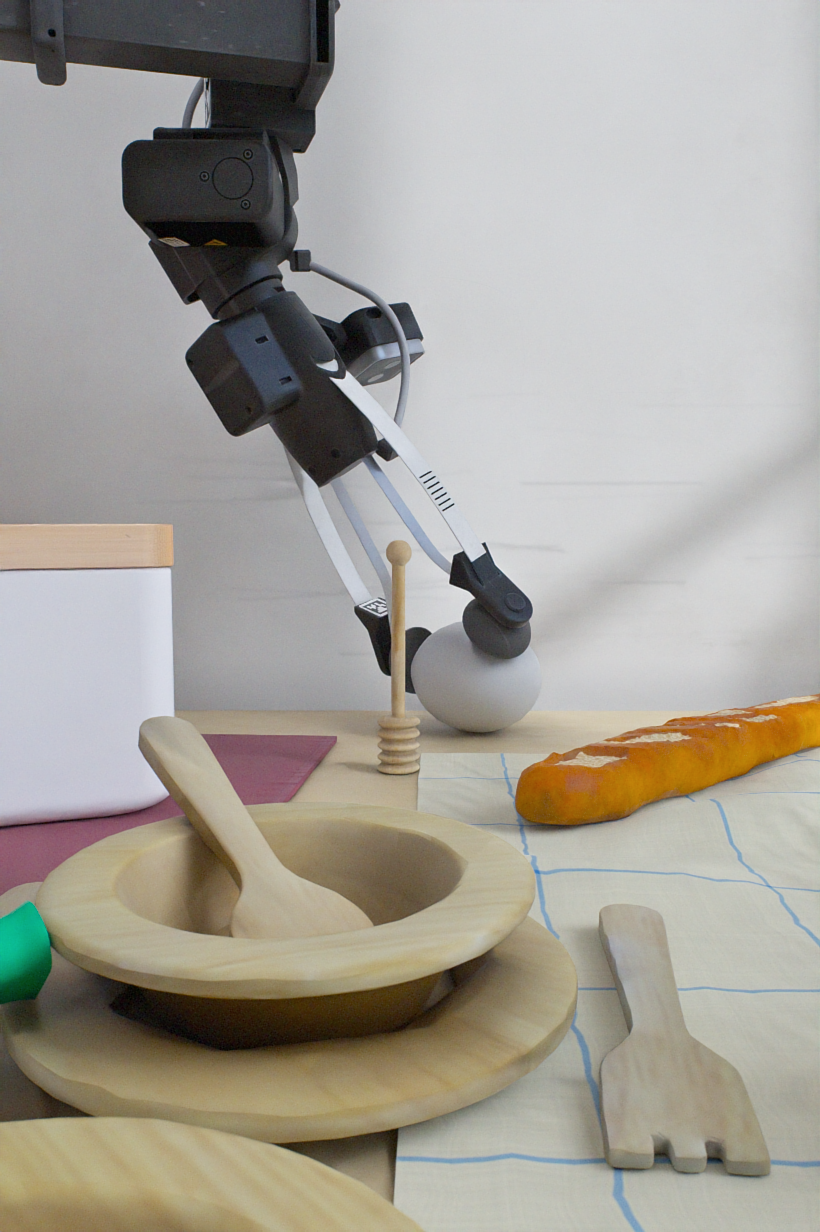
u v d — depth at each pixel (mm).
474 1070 209
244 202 518
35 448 718
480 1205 187
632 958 274
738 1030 251
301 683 729
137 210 518
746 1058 238
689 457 711
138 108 697
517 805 412
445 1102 203
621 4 686
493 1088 210
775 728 511
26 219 705
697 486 712
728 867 368
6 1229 132
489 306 704
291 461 629
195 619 726
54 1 457
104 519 721
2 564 396
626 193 697
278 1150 144
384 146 697
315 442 587
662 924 298
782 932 311
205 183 517
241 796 457
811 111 690
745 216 697
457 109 694
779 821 401
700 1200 189
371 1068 209
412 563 720
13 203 704
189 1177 137
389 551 505
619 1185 193
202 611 726
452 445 713
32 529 399
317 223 702
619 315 704
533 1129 210
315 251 703
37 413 716
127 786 419
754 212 696
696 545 716
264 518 719
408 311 632
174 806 441
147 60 494
